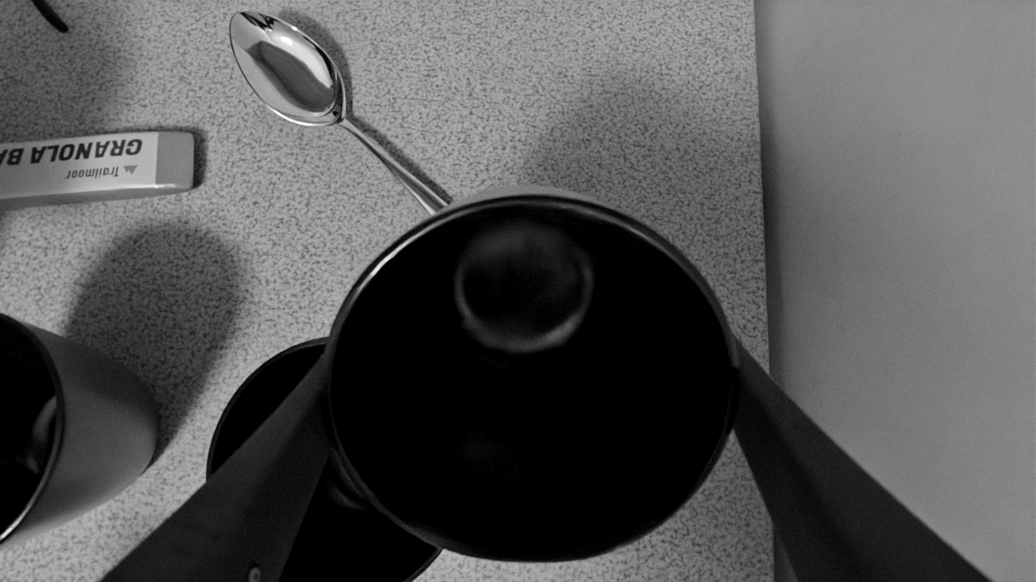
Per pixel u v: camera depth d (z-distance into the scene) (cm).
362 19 30.7
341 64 30.0
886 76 21.8
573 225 17.2
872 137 22.4
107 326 26.2
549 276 18.1
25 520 16.8
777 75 31.0
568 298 18.3
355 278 27.3
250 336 26.4
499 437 15.8
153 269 26.9
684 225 28.8
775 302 29.3
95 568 23.7
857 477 8.3
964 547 16.4
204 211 27.7
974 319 16.9
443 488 13.4
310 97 29.0
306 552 19.4
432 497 13.0
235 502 8.5
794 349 27.1
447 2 31.3
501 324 18.7
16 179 26.1
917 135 19.9
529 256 17.9
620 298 17.0
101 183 26.2
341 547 20.8
